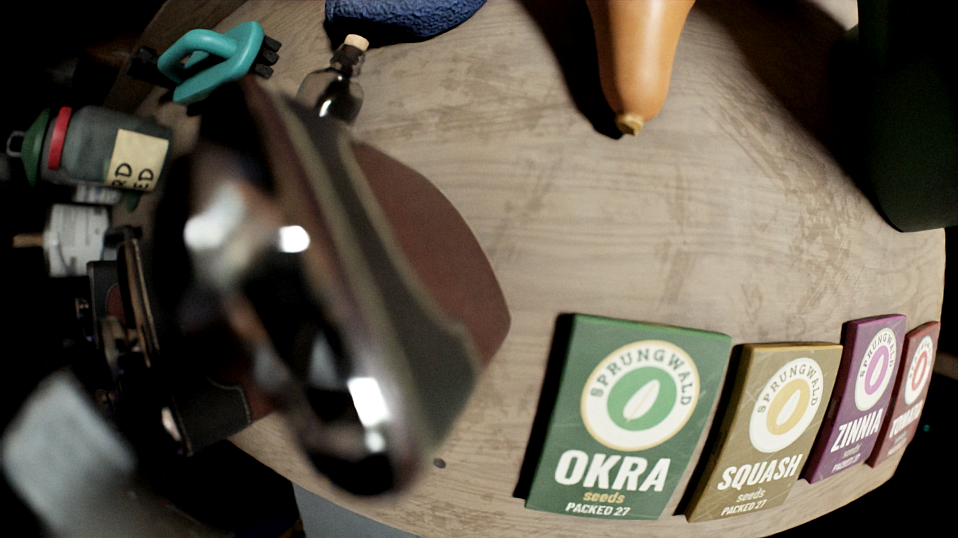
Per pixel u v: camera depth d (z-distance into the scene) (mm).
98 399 92
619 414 120
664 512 121
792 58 92
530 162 140
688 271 122
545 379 140
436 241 85
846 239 90
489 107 145
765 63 100
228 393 93
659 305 126
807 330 100
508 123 143
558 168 137
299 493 272
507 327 127
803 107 95
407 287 55
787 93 98
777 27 92
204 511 2014
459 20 141
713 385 108
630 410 119
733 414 106
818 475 79
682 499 118
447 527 156
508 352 145
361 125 164
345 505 179
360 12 123
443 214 112
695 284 121
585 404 124
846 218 89
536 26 137
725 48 108
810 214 99
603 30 100
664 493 112
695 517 105
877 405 64
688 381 111
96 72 236
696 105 117
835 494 75
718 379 107
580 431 125
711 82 113
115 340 53
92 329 133
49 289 1401
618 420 120
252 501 1077
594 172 133
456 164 150
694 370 111
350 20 131
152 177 227
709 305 119
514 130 142
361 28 144
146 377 64
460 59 148
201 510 2052
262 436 200
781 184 105
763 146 107
